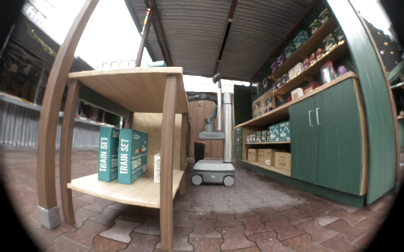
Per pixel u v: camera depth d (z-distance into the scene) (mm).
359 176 536
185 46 2838
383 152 488
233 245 487
